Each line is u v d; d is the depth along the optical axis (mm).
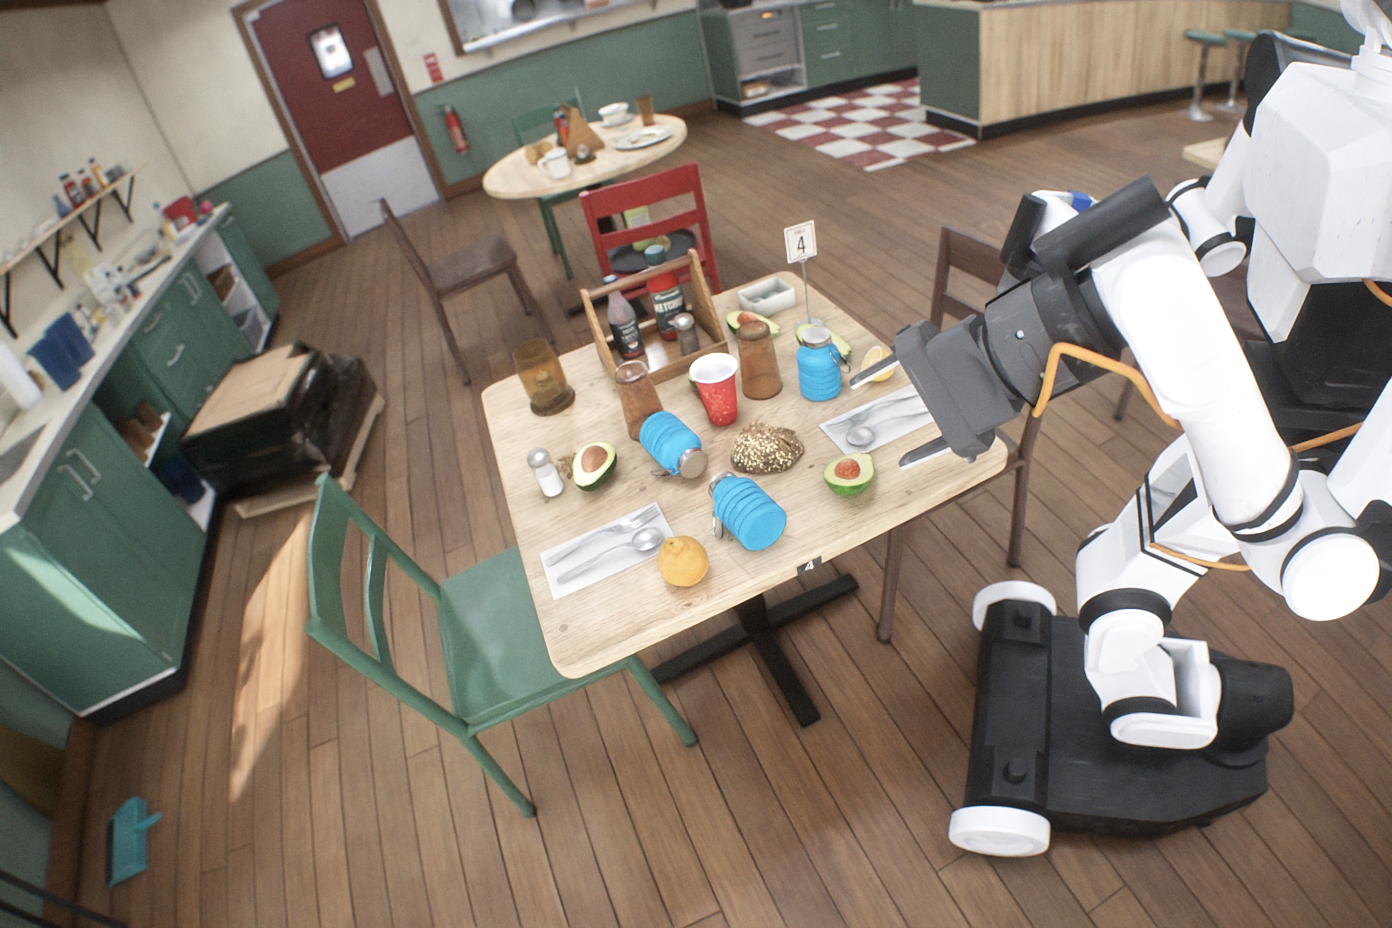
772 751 1443
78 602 1464
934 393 502
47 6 2163
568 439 1170
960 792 1291
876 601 1679
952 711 1426
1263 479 386
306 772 1565
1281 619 1365
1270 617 1378
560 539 997
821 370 1073
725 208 3700
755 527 874
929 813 1274
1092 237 386
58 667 1535
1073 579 1601
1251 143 508
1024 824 1049
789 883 1226
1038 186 3329
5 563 1275
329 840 1415
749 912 1196
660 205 3929
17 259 1714
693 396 1193
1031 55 3668
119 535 1700
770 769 1413
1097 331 400
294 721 1693
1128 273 356
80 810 1489
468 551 2073
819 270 2967
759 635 1620
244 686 1811
